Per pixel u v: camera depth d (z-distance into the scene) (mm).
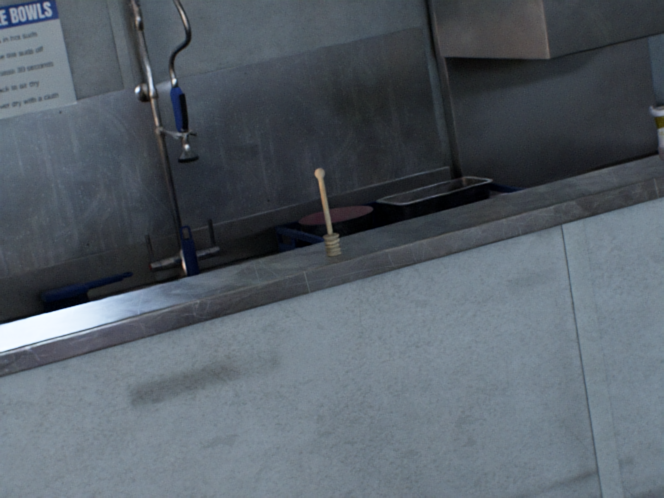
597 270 2189
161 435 1967
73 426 1922
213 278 2056
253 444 2017
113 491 1952
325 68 4978
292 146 4965
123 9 4709
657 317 2236
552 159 5276
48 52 4631
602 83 5317
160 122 4704
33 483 1911
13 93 4605
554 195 2196
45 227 4689
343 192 5041
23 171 4645
